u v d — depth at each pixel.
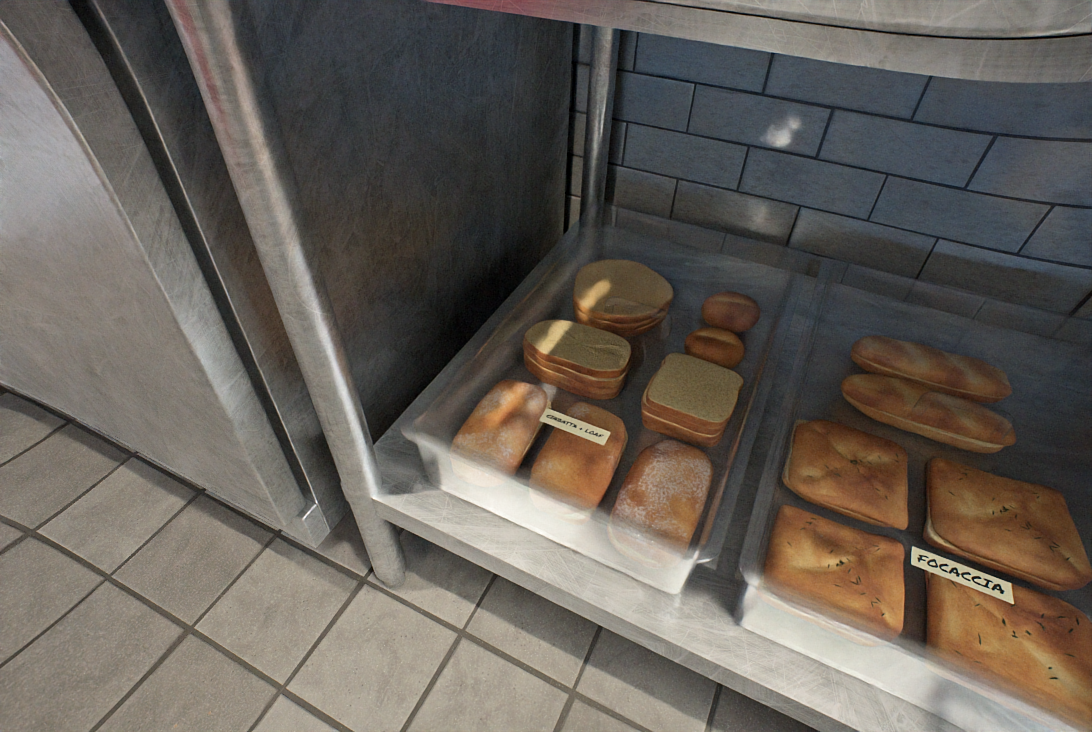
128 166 0.389
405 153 0.639
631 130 0.995
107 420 0.723
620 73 0.946
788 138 0.895
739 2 0.180
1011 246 0.850
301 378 0.604
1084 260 0.826
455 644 0.747
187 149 0.417
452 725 0.679
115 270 0.451
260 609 0.773
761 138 0.912
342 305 0.624
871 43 0.191
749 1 0.179
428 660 0.732
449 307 0.833
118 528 0.854
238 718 0.680
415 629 0.759
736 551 0.603
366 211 0.612
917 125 0.810
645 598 0.565
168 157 0.408
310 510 0.693
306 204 0.535
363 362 0.691
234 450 0.579
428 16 0.601
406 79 0.602
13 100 0.363
